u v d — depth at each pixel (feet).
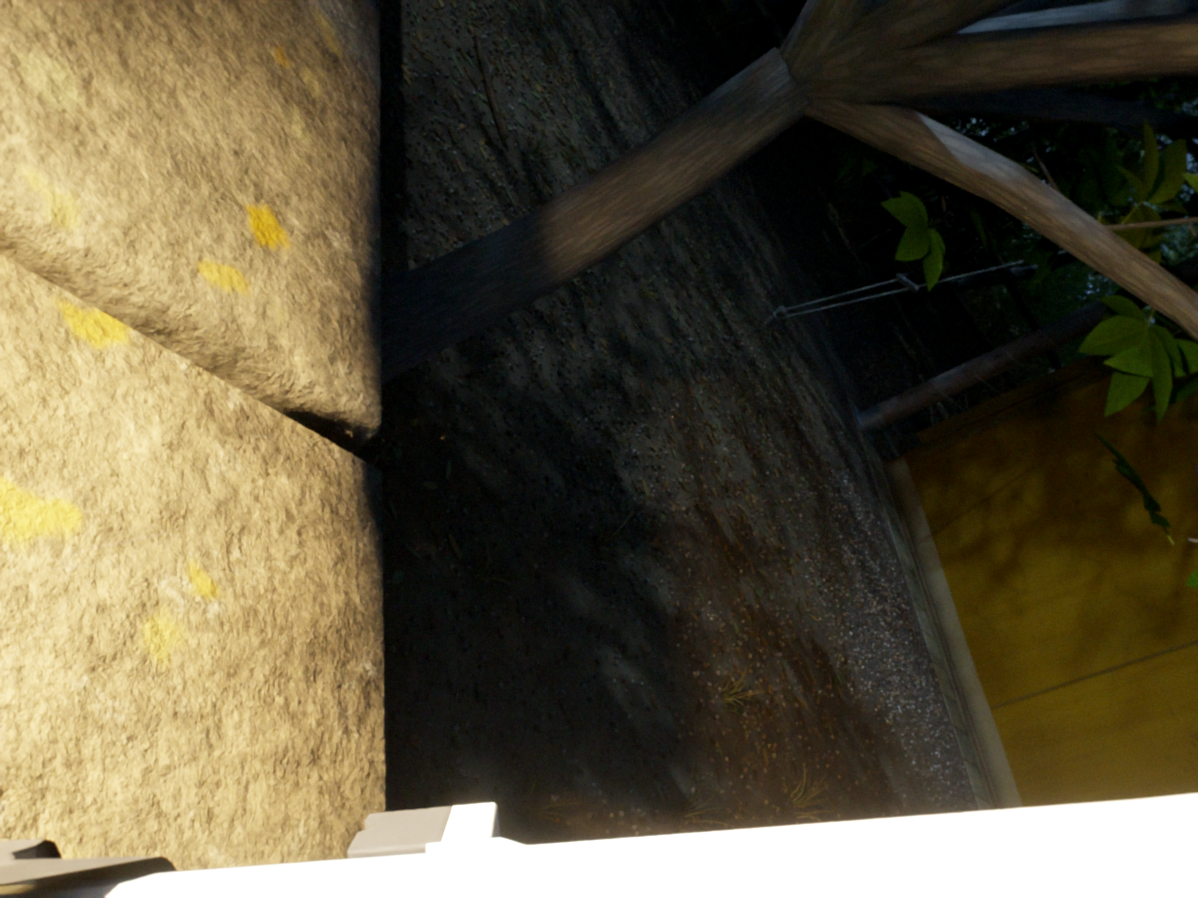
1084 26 4.231
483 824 0.374
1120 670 13.904
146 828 1.376
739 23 22.082
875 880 0.211
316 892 0.224
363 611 1.888
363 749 1.747
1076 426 15.570
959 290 27.712
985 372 16.092
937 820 0.248
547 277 5.565
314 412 2.087
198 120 2.092
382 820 0.391
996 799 13.998
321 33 2.650
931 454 16.777
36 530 1.426
